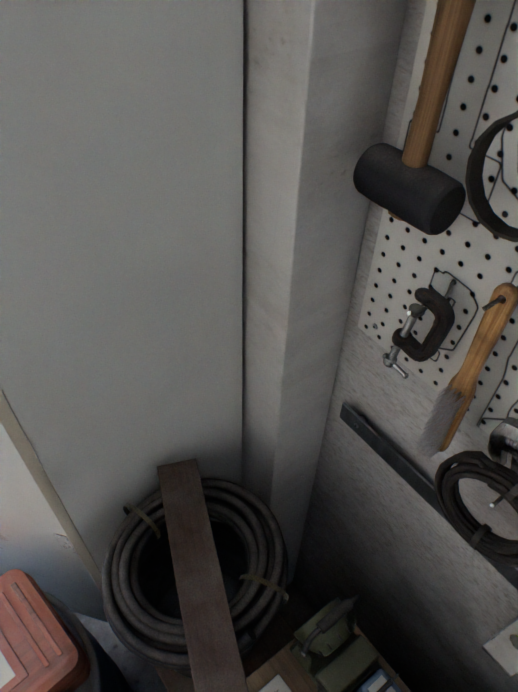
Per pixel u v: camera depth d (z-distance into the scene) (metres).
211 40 0.503
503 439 0.559
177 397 0.829
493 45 0.432
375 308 0.715
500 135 0.464
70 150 0.485
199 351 0.793
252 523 0.868
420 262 0.612
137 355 0.714
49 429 0.695
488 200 0.503
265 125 0.570
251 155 0.617
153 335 0.709
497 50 0.432
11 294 0.539
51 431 0.700
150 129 0.523
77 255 0.560
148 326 0.693
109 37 0.444
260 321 0.783
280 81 0.519
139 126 0.513
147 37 0.464
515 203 0.481
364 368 0.841
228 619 0.728
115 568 0.810
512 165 0.467
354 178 0.521
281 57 0.503
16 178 0.470
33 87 0.432
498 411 0.611
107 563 0.816
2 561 1.299
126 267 0.611
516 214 0.485
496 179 0.486
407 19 0.513
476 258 0.544
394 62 0.544
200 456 0.989
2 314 0.547
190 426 0.904
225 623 0.724
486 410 0.626
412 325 0.615
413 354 0.627
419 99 0.446
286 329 0.732
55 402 0.672
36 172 0.478
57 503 0.805
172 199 0.592
